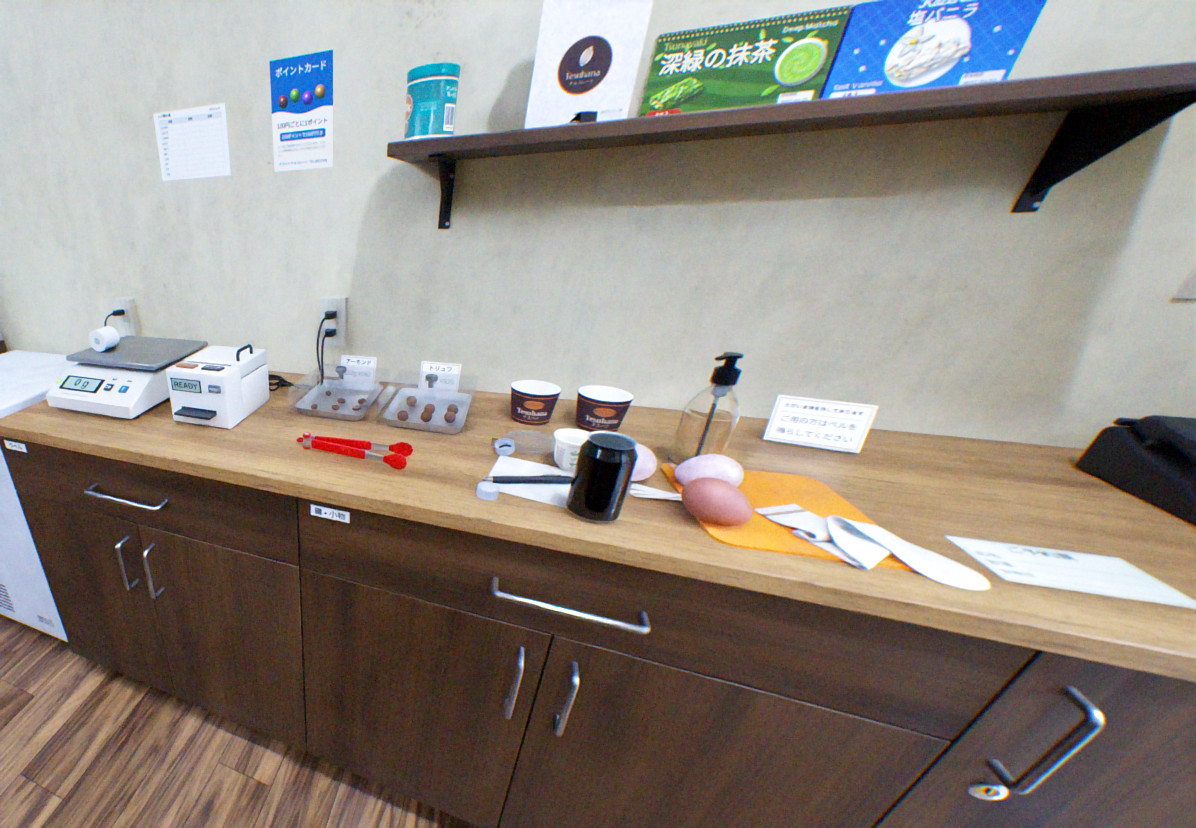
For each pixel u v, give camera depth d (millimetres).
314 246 1178
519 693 810
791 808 692
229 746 1263
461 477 797
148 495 994
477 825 1005
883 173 758
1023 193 708
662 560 612
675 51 723
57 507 1154
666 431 916
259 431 1000
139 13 1117
